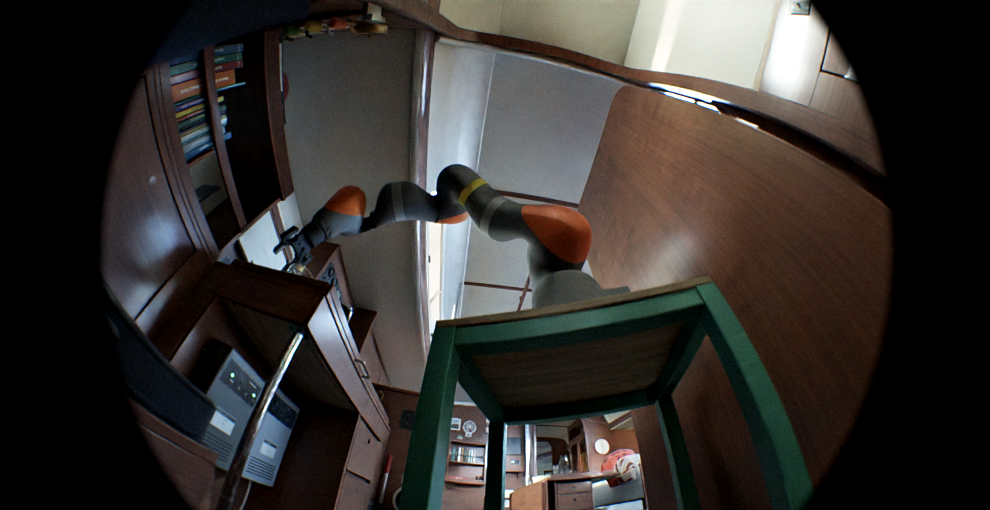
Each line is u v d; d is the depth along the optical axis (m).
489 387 0.526
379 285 1.634
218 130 0.433
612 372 0.484
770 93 0.371
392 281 1.604
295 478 0.533
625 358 0.452
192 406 0.155
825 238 0.236
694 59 0.656
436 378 0.334
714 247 0.518
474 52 1.153
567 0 1.019
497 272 2.166
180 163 0.336
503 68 1.275
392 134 1.057
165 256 0.329
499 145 1.552
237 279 0.498
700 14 0.571
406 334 1.955
